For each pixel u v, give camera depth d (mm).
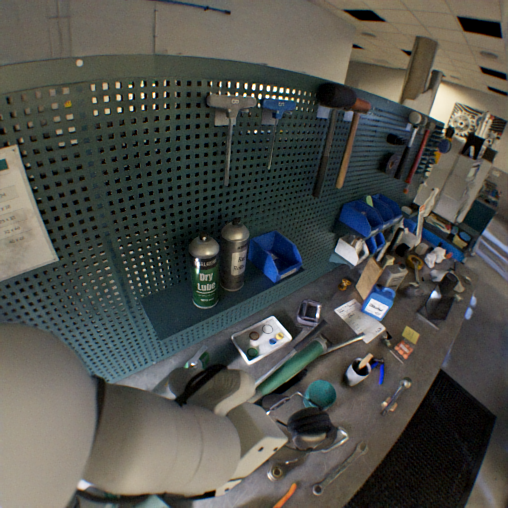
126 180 431
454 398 1598
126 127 357
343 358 897
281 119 548
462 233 1757
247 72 424
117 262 494
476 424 1402
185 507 467
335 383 813
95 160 354
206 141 469
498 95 4417
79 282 454
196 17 2209
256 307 1024
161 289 623
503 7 1278
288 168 663
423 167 1407
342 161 748
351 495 521
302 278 1126
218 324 934
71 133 319
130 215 456
